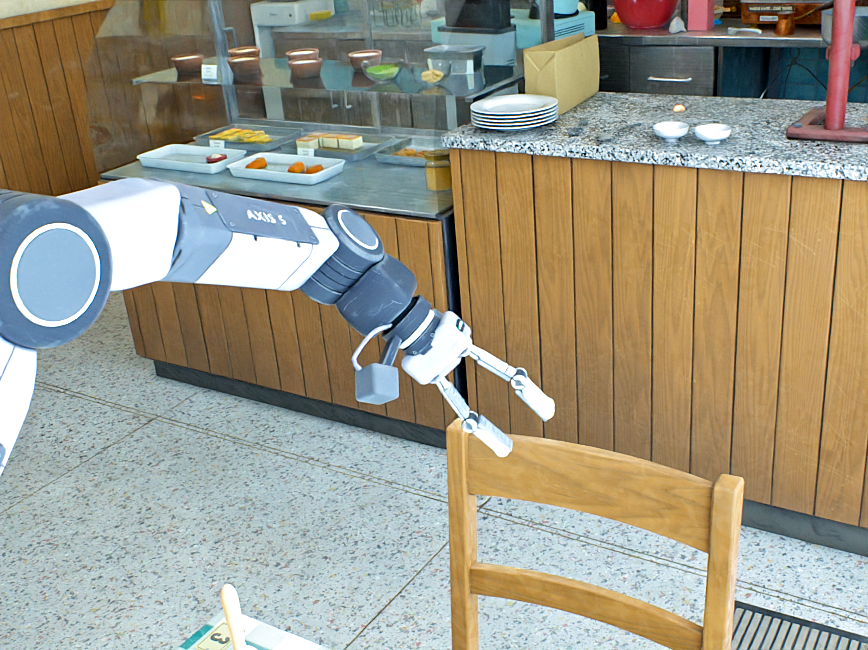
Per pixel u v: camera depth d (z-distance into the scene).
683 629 1.315
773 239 2.194
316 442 3.094
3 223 0.514
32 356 0.546
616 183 2.338
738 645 2.171
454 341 0.799
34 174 4.385
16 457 3.152
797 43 3.627
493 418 2.812
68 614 2.444
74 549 2.685
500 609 2.341
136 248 0.598
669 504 1.277
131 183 0.622
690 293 2.348
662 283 2.376
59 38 4.382
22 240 0.521
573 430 2.682
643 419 2.552
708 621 1.274
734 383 2.379
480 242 2.604
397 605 2.382
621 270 2.420
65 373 3.679
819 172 2.068
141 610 2.437
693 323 2.374
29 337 0.534
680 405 2.480
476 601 1.492
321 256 0.739
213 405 3.365
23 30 4.231
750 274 2.253
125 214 0.588
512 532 2.605
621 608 1.370
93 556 2.650
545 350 2.629
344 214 0.783
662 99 2.684
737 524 1.230
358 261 0.772
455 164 2.551
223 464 3.019
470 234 2.610
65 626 2.405
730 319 2.321
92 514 2.830
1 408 0.535
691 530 1.265
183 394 3.455
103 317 4.136
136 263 0.600
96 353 3.818
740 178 2.180
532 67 2.600
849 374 2.223
